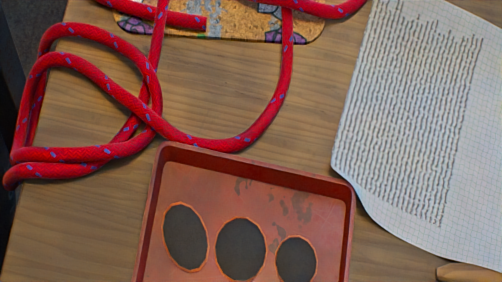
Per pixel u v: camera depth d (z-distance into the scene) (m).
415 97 0.850
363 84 0.853
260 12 0.874
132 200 0.799
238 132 0.829
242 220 0.791
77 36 0.848
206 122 0.831
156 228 0.787
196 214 0.792
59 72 0.844
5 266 0.771
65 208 0.793
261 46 0.864
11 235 0.782
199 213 0.794
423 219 0.804
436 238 0.798
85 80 0.842
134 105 0.808
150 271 0.772
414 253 0.793
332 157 0.815
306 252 0.782
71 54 0.834
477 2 0.895
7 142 1.134
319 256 0.784
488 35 0.856
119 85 0.823
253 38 0.862
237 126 0.831
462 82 0.857
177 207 0.793
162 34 0.841
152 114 0.805
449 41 0.856
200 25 0.854
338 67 0.860
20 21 1.913
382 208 0.804
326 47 0.867
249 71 0.853
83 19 0.867
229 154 0.792
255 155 0.821
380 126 0.837
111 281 0.771
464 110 0.848
